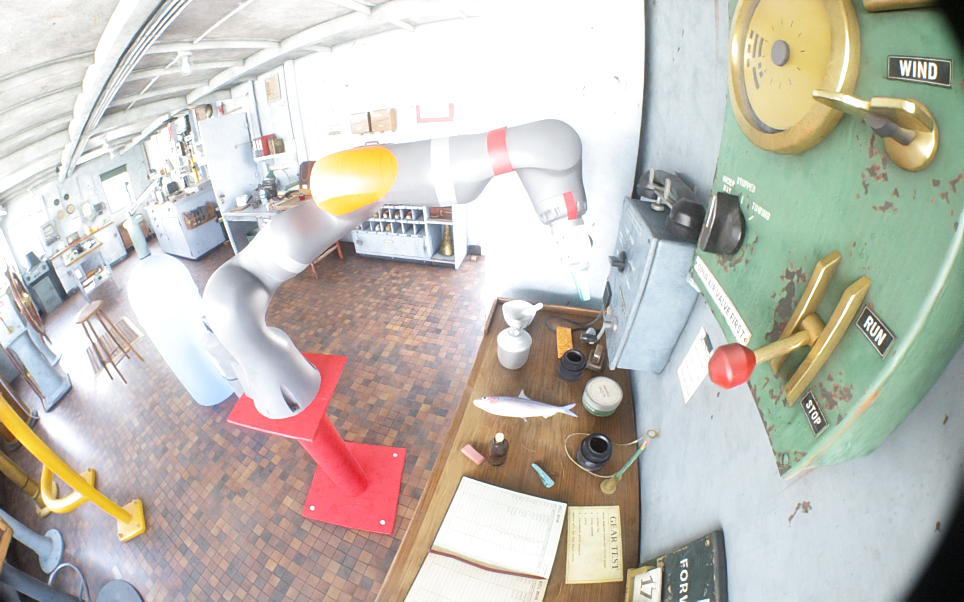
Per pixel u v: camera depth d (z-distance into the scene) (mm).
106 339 2032
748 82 140
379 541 1000
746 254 172
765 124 134
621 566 321
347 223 619
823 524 66
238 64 2019
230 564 763
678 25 399
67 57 446
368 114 2715
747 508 164
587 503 442
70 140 1249
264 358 664
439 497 485
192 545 774
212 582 652
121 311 2541
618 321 535
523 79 742
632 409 609
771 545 107
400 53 2389
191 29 1033
